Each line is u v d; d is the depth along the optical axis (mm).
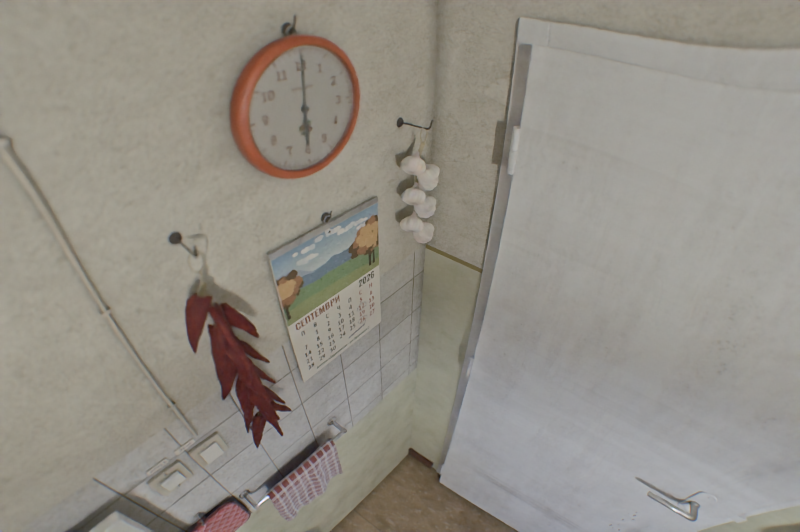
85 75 330
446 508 1725
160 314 535
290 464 1038
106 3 317
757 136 442
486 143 820
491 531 1614
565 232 745
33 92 305
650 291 675
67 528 522
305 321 815
